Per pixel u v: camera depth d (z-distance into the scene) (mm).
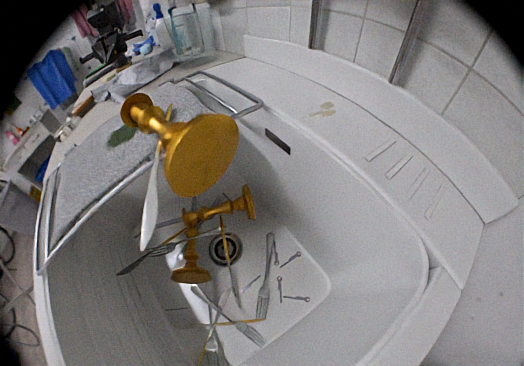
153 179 148
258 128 268
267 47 263
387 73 163
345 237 248
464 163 138
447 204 155
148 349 231
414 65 127
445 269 126
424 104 144
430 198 158
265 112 226
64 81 634
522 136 63
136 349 207
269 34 249
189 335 335
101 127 214
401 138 197
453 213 150
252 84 252
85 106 288
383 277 195
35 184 1046
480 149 119
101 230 307
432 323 107
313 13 148
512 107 59
